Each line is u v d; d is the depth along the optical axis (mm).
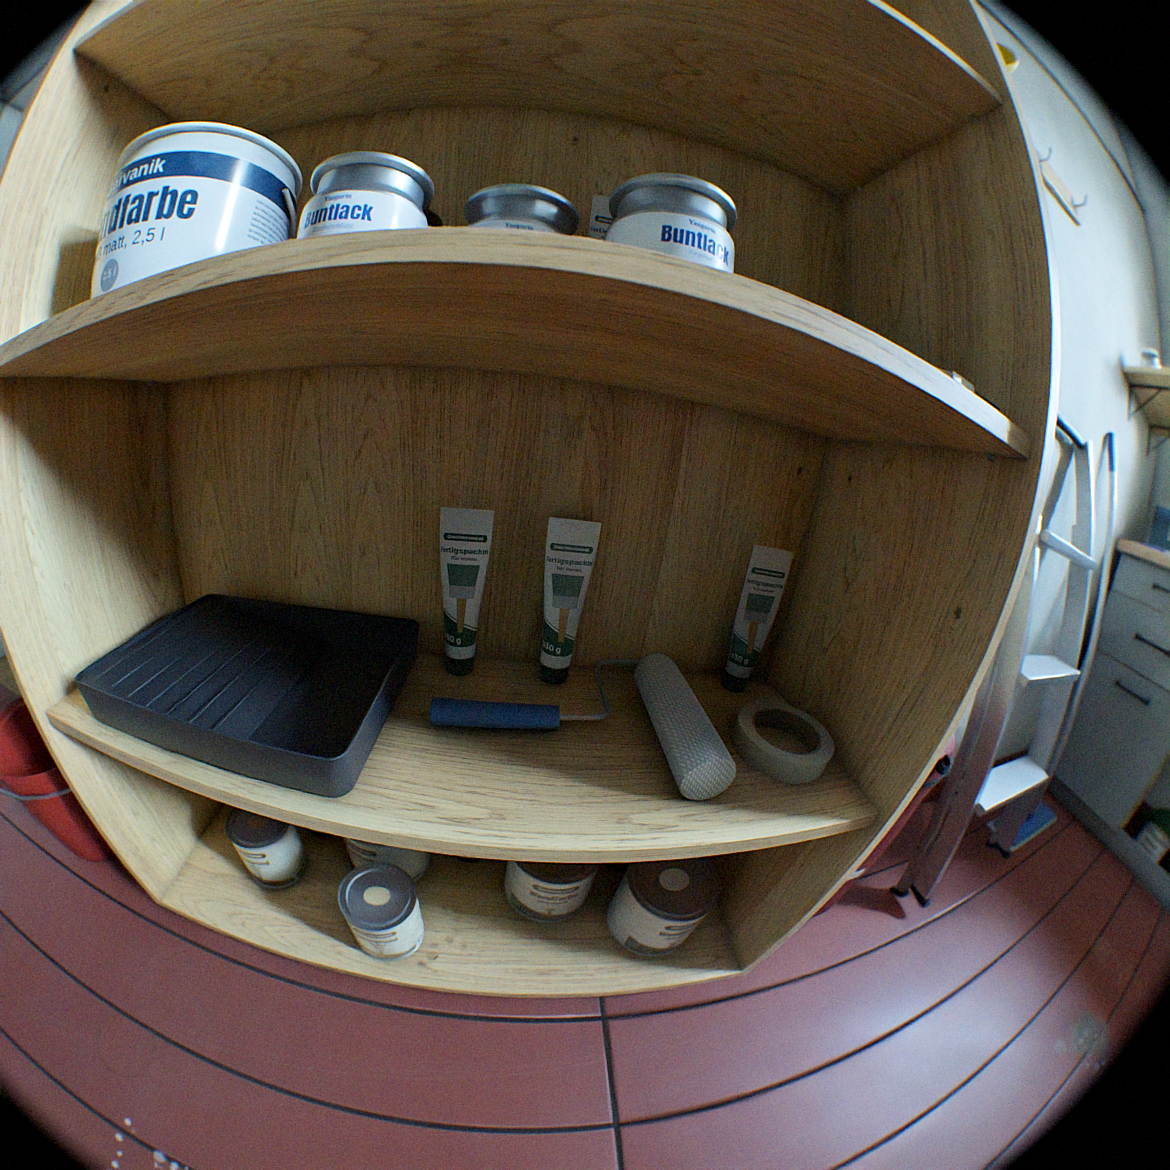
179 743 239
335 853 512
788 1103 204
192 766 243
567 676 472
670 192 158
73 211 120
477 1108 235
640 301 158
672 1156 167
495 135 283
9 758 286
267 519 429
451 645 438
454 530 409
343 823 241
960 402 151
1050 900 315
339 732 324
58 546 237
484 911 471
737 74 166
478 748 343
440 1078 267
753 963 368
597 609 482
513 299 176
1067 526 482
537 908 452
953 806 457
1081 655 644
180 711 269
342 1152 139
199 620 390
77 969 180
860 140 187
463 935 429
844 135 191
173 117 149
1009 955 265
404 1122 200
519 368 360
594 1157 176
